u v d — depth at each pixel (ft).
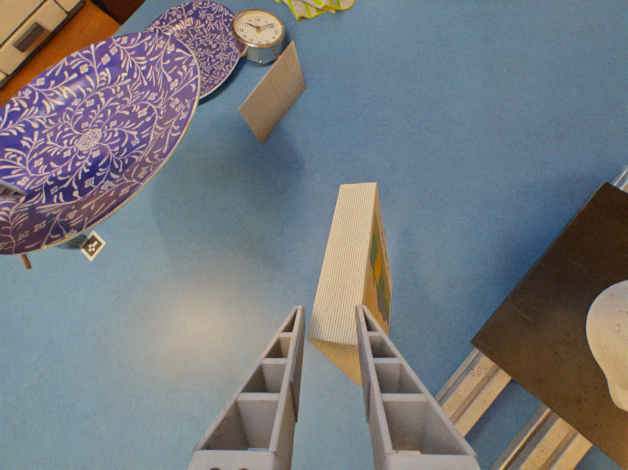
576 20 1.563
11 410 1.679
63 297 1.784
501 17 1.650
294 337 0.356
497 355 1.159
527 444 1.132
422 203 1.500
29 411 1.657
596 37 1.522
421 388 0.270
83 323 1.718
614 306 1.058
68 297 1.777
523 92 1.530
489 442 1.225
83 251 1.832
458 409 1.179
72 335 1.714
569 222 1.223
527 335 1.155
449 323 1.353
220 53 1.951
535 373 1.123
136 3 3.150
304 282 1.524
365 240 0.506
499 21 1.646
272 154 1.732
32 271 1.872
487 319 1.328
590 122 1.434
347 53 1.791
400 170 1.561
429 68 1.663
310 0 1.863
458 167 1.506
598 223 1.196
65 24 2.604
